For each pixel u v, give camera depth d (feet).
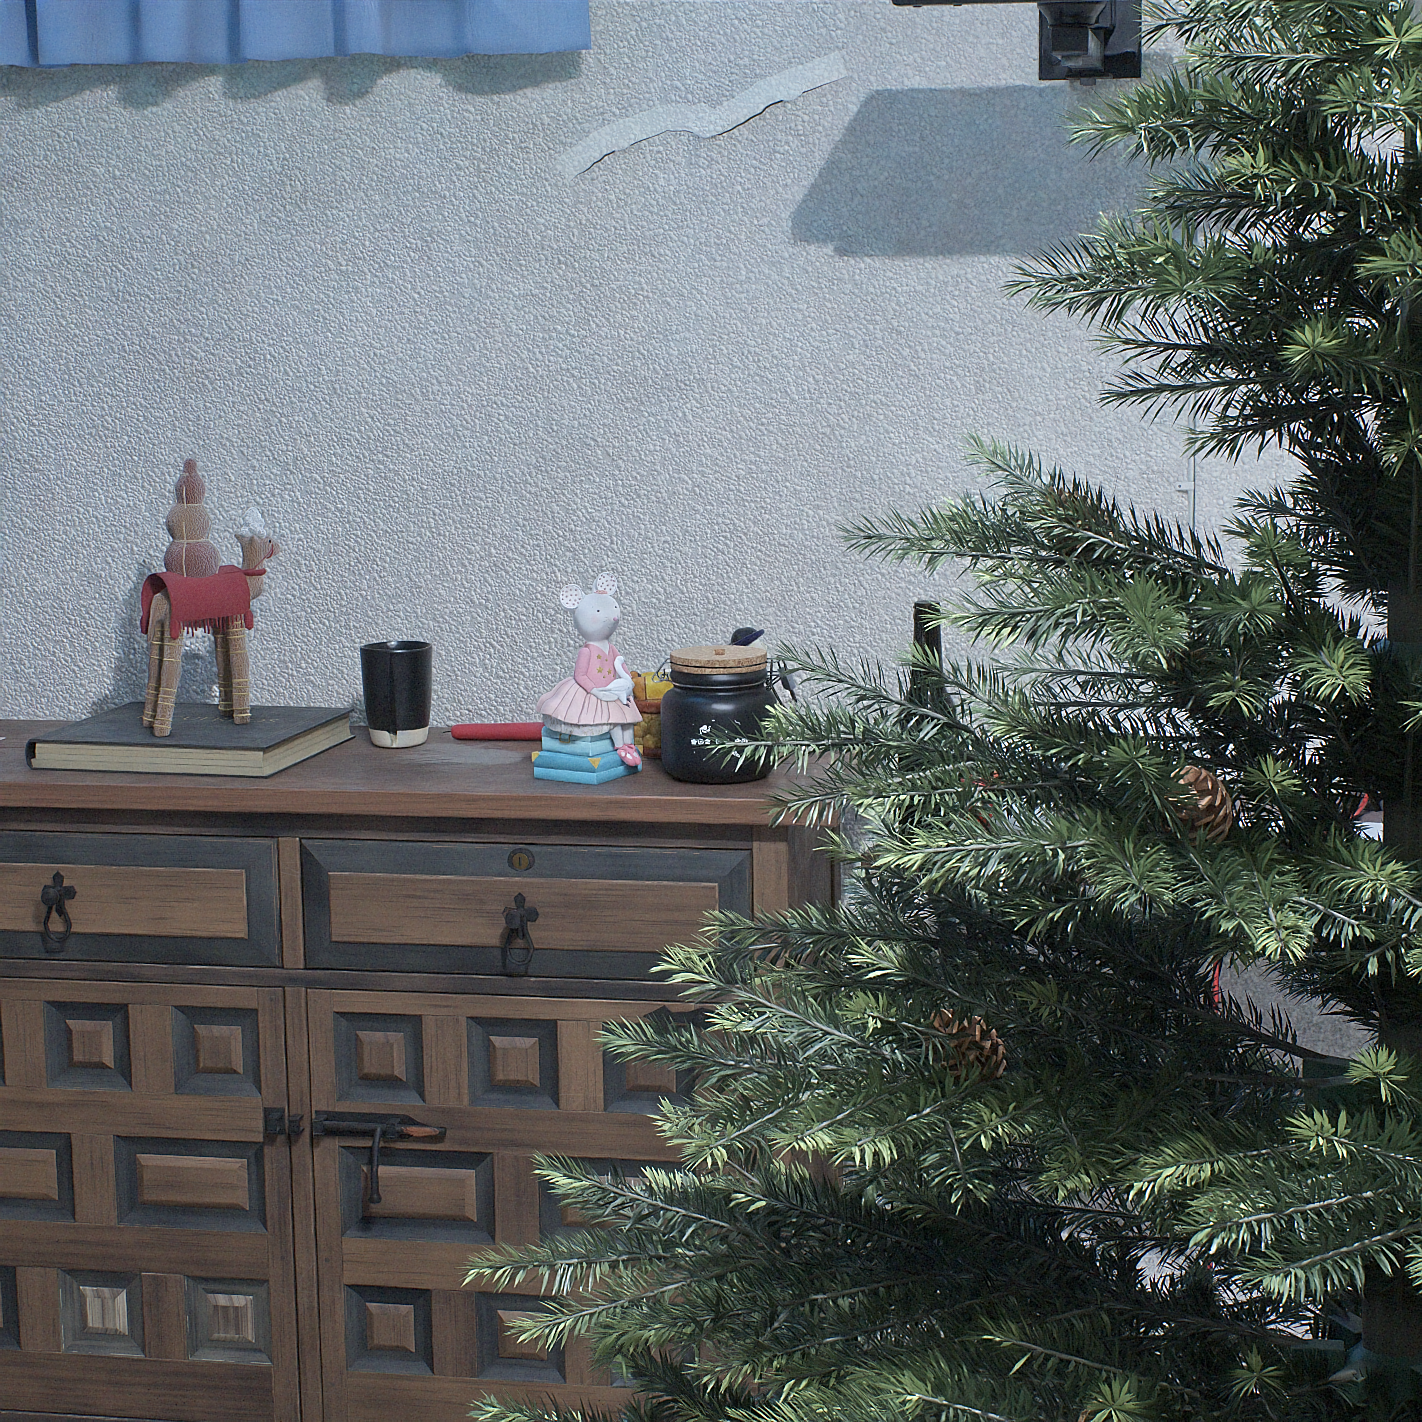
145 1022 10.054
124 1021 10.084
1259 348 4.548
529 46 10.114
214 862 9.882
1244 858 4.337
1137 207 10.111
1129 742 3.942
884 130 10.231
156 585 10.223
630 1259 5.046
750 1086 4.491
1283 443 10.000
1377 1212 3.801
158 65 10.687
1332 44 4.548
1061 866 4.051
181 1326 10.215
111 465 10.970
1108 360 10.214
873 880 10.674
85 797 9.872
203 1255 10.155
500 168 10.510
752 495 10.529
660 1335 4.766
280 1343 10.154
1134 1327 4.967
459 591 10.794
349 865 9.793
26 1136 10.228
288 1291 10.116
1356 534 4.738
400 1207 9.991
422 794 9.644
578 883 9.637
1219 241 4.393
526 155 10.484
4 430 11.028
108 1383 10.305
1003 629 4.442
